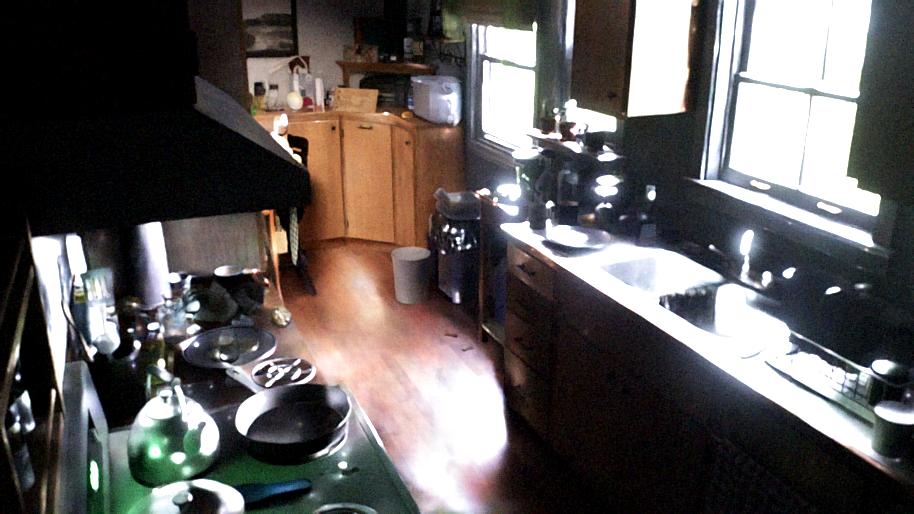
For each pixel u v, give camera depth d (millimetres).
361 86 5507
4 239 882
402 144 5126
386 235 5540
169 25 899
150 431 1591
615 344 2637
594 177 3720
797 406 1928
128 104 909
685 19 2844
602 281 2706
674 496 2444
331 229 5616
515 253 3249
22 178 888
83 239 2528
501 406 3655
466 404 3671
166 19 896
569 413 3006
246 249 2764
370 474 1656
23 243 878
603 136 3508
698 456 2305
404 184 5201
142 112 921
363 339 4317
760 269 2774
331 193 5529
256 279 2665
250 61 5374
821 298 2054
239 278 2664
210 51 2504
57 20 848
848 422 1855
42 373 948
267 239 3125
